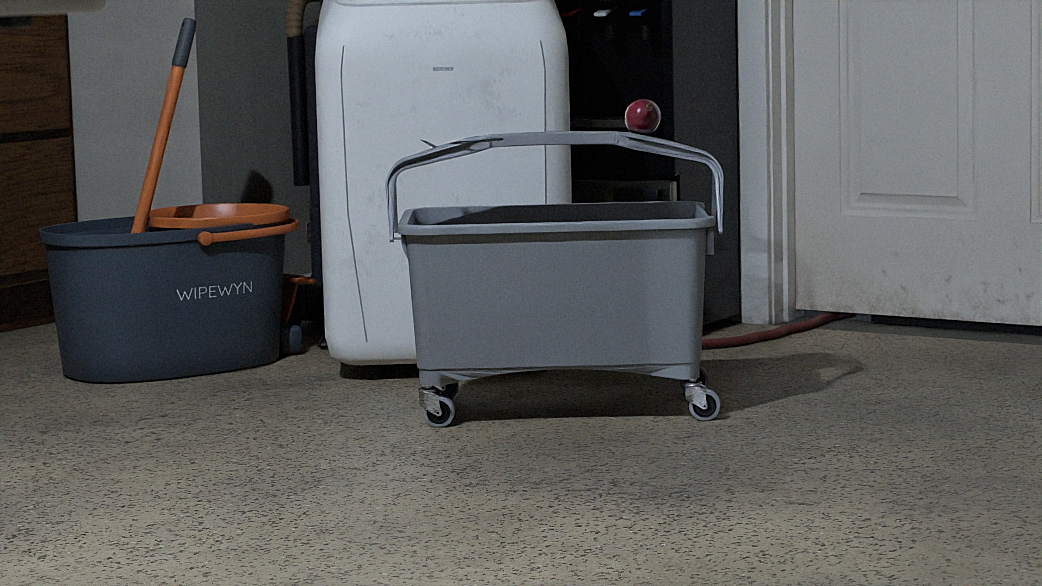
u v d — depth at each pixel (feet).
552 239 11.992
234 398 13.174
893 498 10.305
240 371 14.075
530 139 12.334
